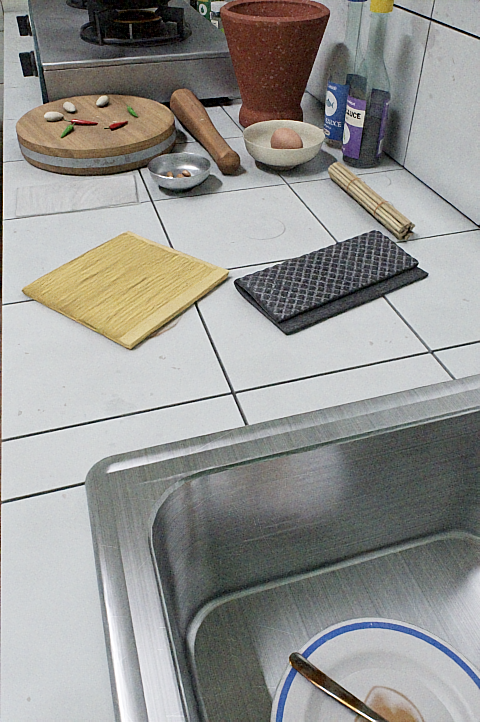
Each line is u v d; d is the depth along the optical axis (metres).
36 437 0.485
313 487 0.504
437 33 0.765
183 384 0.534
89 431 0.491
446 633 0.532
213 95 1.104
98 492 0.438
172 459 0.464
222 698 0.491
